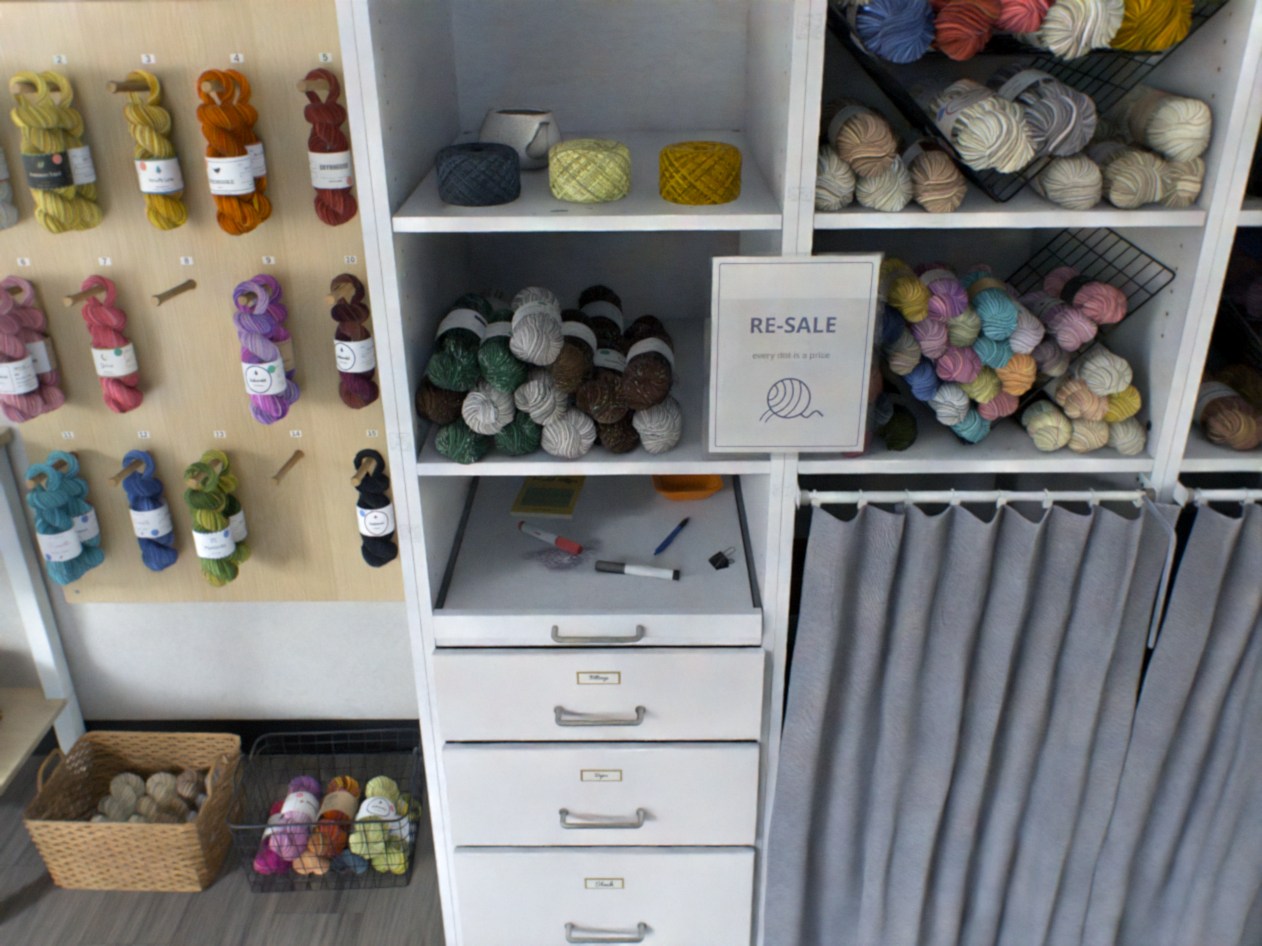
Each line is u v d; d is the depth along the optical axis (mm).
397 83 1487
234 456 2303
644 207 1481
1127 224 1443
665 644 1737
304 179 2051
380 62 1390
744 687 1744
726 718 1772
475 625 1699
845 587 1613
